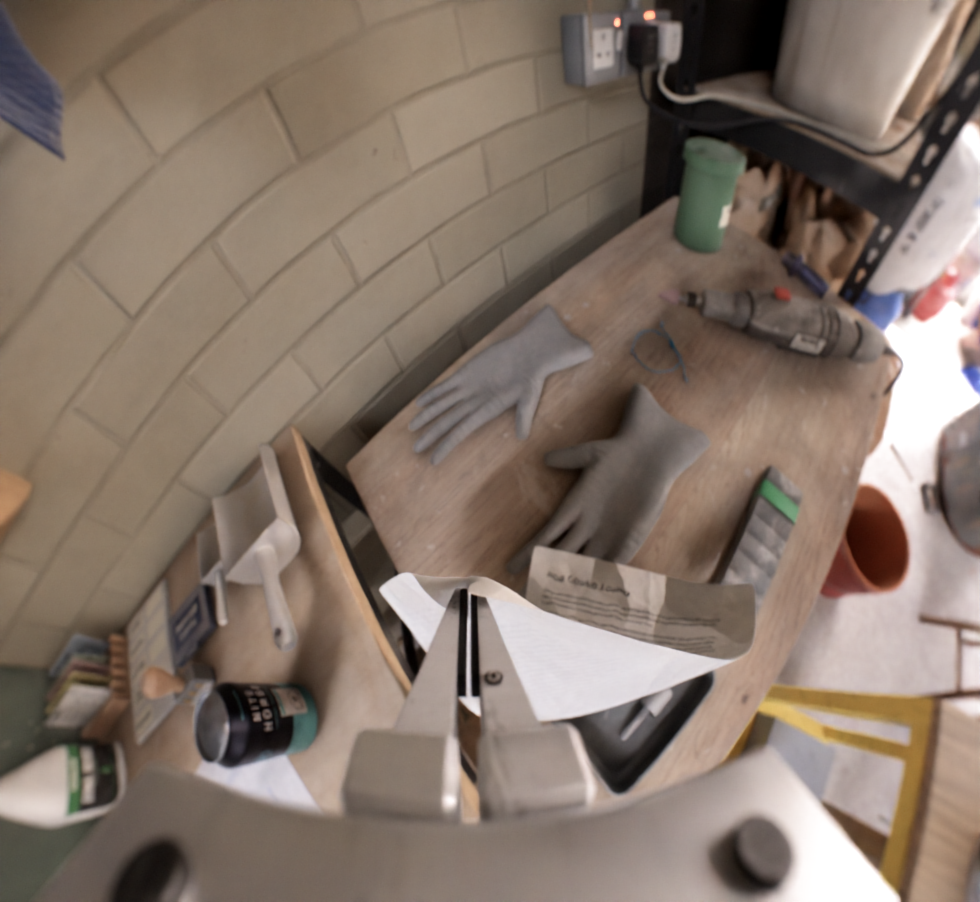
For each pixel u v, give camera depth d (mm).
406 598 196
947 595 698
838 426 313
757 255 465
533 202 470
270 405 365
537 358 411
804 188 546
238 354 301
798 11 254
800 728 629
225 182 203
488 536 343
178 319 232
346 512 580
